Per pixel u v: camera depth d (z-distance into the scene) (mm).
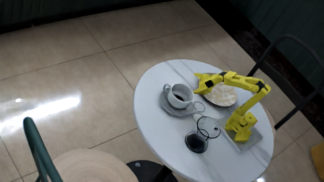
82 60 2322
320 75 2886
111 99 2199
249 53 3074
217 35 3071
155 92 1345
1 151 1715
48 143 1849
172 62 1490
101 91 2211
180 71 1471
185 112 1315
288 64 3104
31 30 2332
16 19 2169
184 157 1197
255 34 3281
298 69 3038
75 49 2364
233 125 1314
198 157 1218
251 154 1313
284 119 1813
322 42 2798
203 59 2780
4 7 2016
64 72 2202
